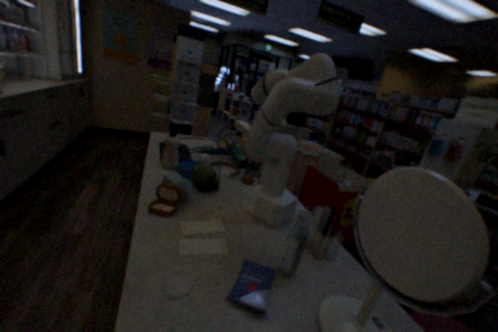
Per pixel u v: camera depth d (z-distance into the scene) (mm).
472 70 6525
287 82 547
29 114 2108
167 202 734
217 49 9886
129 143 3850
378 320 481
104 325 1250
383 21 4323
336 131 5090
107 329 1236
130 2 3524
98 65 3682
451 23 3836
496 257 1713
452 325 865
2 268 1440
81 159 2966
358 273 638
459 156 1347
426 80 7136
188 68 1957
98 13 3455
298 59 11234
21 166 2050
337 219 644
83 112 3546
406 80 6886
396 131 3986
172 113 2050
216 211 778
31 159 2198
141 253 546
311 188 2349
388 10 3819
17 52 2258
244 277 526
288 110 570
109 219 2025
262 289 503
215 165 1152
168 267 524
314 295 537
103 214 2070
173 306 443
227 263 573
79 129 3428
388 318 522
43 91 2264
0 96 1700
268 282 532
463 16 3515
